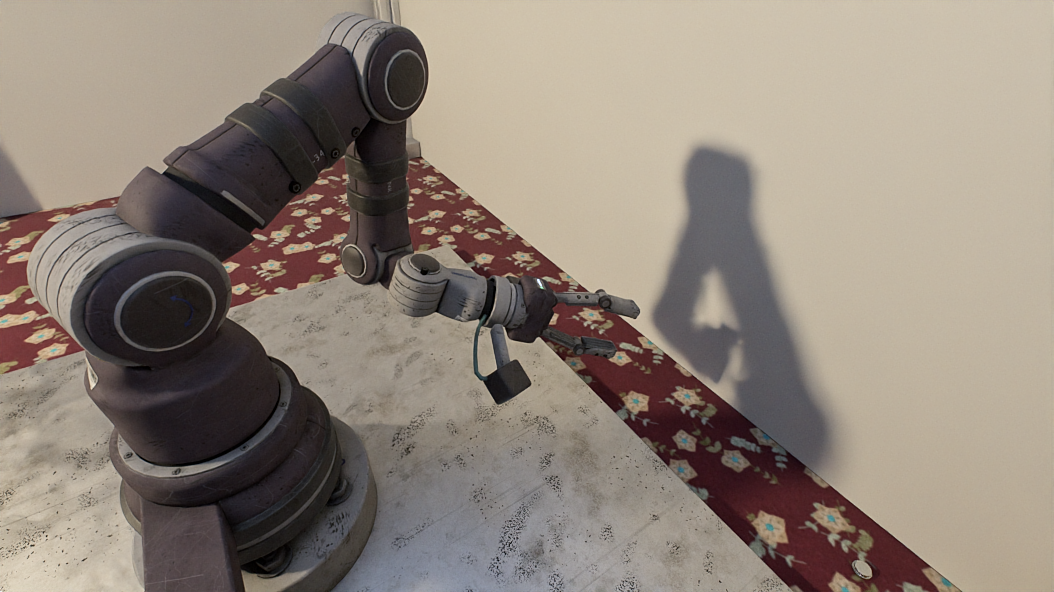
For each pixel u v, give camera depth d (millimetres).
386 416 494
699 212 497
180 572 256
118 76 790
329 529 355
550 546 397
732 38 410
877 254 370
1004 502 353
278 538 318
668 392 561
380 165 332
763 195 432
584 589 372
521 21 638
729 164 451
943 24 297
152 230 226
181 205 230
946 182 321
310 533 352
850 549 424
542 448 472
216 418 269
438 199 928
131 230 226
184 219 231
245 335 289
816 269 414
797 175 401
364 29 284
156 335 228
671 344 598
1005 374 328
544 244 772
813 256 412
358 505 371
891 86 329
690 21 437
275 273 712
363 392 517
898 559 419
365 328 598
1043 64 268
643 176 546
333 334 587
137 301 216
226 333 272
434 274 368
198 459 277
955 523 387
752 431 522
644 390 562
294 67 924
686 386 570
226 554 265
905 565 415
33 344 576
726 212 470
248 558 313
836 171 375
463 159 917
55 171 810
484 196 894
